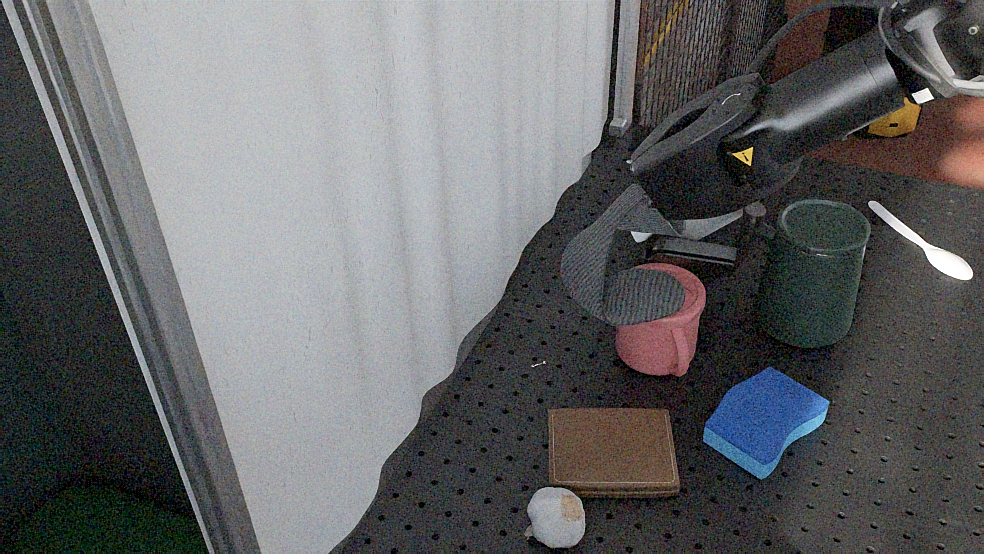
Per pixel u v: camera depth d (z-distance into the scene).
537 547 0.800
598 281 0.876
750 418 0.864
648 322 0.889
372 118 0.685
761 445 0.841
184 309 0.491
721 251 0.901
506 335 0.995
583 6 1.059
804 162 1.219
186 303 0.541
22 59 0.904
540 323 1.007
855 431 0.891
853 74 0.746
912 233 1.101
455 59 0.806
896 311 1.005
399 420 0.872
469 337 1.591
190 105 0.506
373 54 0.665
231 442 0.622
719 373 0.945
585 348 0.977
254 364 0.626
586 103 1.195
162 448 1.266
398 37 0.707
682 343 0.888
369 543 0.808
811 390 0.925
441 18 0.767
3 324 1.208
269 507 0.695
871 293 1.028
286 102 0.577
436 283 0.872
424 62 0.739
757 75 0.794
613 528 0.812
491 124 0.895
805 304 0.927
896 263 1.064
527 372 0.953
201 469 0.551
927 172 2.738
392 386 0.839
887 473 0.848
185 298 0.539
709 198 0.818
